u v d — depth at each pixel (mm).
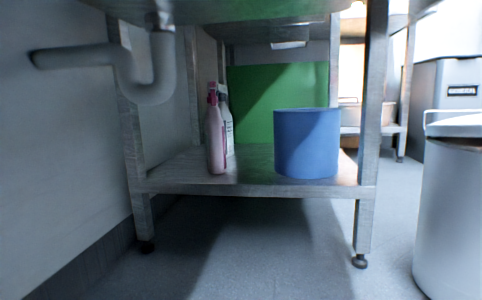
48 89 516
